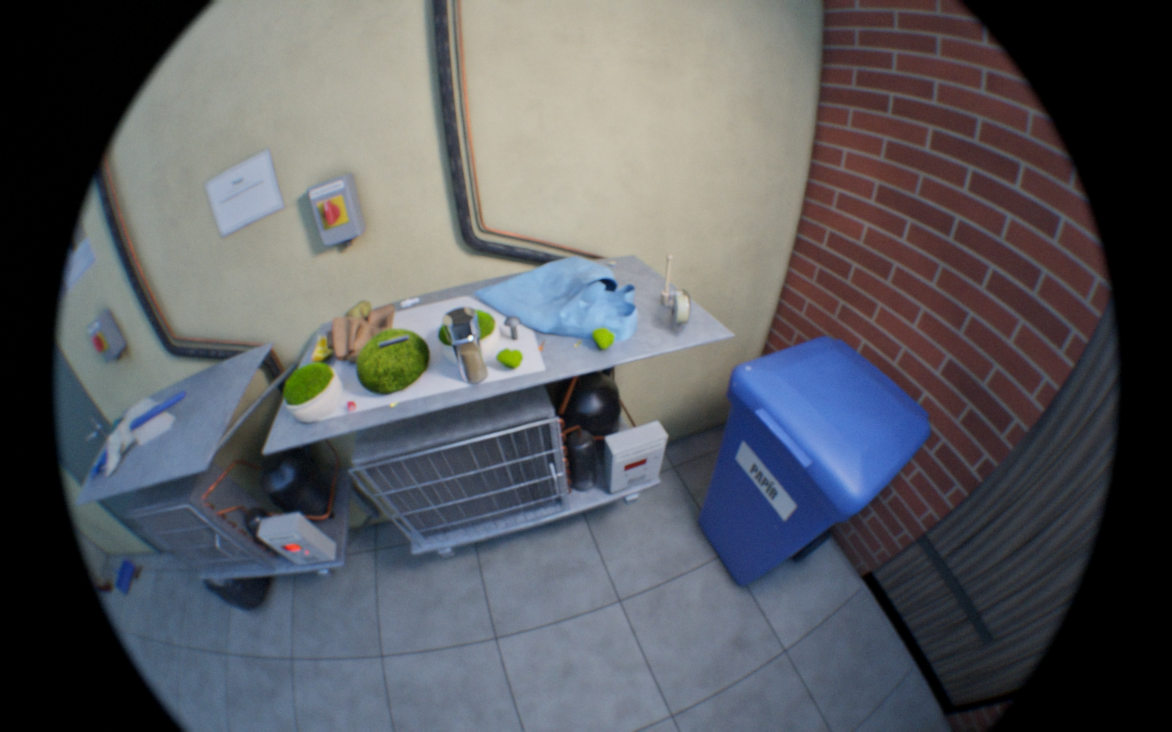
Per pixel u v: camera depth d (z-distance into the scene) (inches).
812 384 29.19
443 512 32.37
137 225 12.12
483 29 18.53
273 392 31.77
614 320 22.48
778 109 30.57
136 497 15.90
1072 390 10.51
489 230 30.62
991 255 17.34
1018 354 16.49
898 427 24.22
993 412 20.30
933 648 25.32
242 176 17.36
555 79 23.69
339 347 20.81
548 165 29.21
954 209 19.92
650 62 24.43
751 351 58.99
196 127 11.56
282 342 29.05
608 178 31.93
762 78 27.41
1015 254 14.43
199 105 10.43
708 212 38.11
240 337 26.09
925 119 18.16
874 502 39.33
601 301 25.04
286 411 18.60
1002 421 19.13
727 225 40.17
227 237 19.79
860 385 28.80
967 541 24.10
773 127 32.19
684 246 40.32
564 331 23.46
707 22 21.93
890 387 28.83
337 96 17.69
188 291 19.87
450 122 22.23
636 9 20.14
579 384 36.83
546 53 21.72
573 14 19.53
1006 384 18.39
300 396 16.58
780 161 35.75
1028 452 16.35
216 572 24.72
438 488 29.64
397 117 21.33
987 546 20.70
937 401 28.03
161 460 13.76
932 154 19.60
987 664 14.37
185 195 14.62
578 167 30.24
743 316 52.26
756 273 47.24
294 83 14.88
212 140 13.47
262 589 37.01
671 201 35.77
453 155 24.21
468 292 30.25
